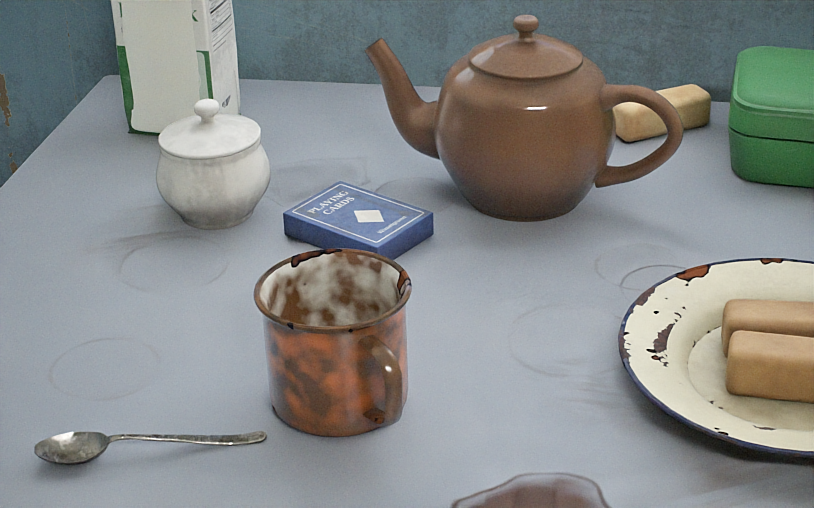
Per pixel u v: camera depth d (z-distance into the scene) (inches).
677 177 44.06
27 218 43.19
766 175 43.15
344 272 34.26
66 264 40.55
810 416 32.50
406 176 44.74
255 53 54.46
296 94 50.90
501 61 40.00
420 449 32.38
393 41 53.10
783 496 30.26
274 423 33.46
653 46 51.16
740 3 49.67
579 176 40.45
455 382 34.69
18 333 37.33
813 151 42.18
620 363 35.13
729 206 42.24
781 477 30.85
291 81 52.00
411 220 40.50
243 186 41.06
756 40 50.24
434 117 41.90
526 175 39.94
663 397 32.25
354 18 52.94
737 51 50.60
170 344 36.63
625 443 32.25
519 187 40.27
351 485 31.31
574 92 39.71
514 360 35.44
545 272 39.20
